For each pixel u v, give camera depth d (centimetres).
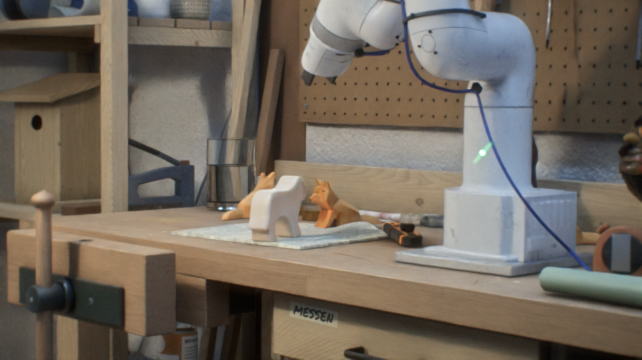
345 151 224.5
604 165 185.1
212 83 251.1
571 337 122.7
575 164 188.8
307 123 231.4
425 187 206.4
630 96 178.6
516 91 146.9
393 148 215.9
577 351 130.3
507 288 132.4
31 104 255.3
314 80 226.0
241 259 158.8
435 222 190.5
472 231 146.3
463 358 136.8
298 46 232.0
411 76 208.9
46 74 282.3
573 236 149.4
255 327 244.7
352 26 163.3
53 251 173.3
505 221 143.6
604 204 181.4
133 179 231.4
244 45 233.7
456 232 148.1
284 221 171.3
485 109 147.1
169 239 173.1
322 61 168.6
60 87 252.9
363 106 217.3
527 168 148.6
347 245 168.0
